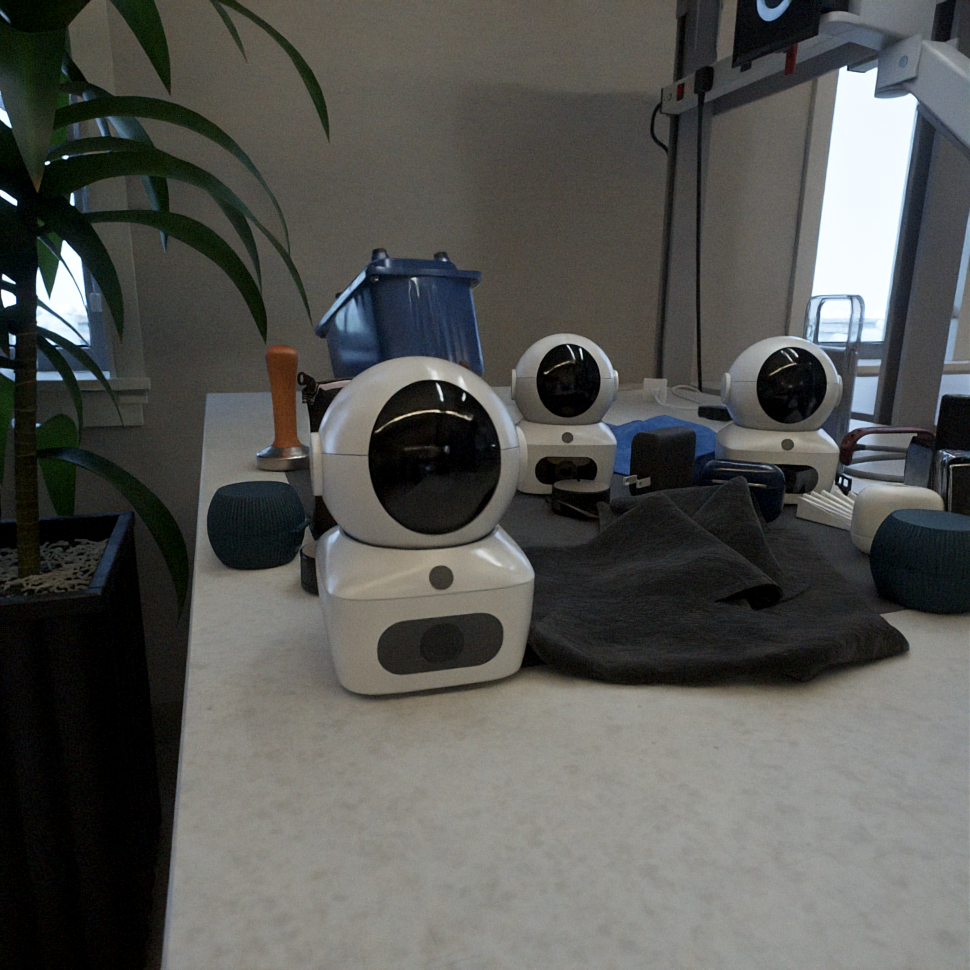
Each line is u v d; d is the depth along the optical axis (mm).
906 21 854
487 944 186
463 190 1663
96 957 1068
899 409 1029
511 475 300
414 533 287
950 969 182
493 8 1597
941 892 205
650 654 328
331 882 205
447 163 1638
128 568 1217
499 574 296
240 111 1486
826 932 191
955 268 1004
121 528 1229
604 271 1817
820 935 190
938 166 957
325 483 295
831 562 469
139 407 1537
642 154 1781
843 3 809
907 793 247
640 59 1727
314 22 1494
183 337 1545
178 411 1574
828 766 260
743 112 1842
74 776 1000
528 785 247
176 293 1522
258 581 428
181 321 1537
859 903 201
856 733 281
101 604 959
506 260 1731
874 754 268
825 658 310
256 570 445
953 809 239
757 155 1881
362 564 290
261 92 1491
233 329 1572
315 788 245
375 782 248
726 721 287
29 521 1101
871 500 466
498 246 1717
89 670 977
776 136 1886
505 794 243
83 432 1525
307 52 1501
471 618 294
